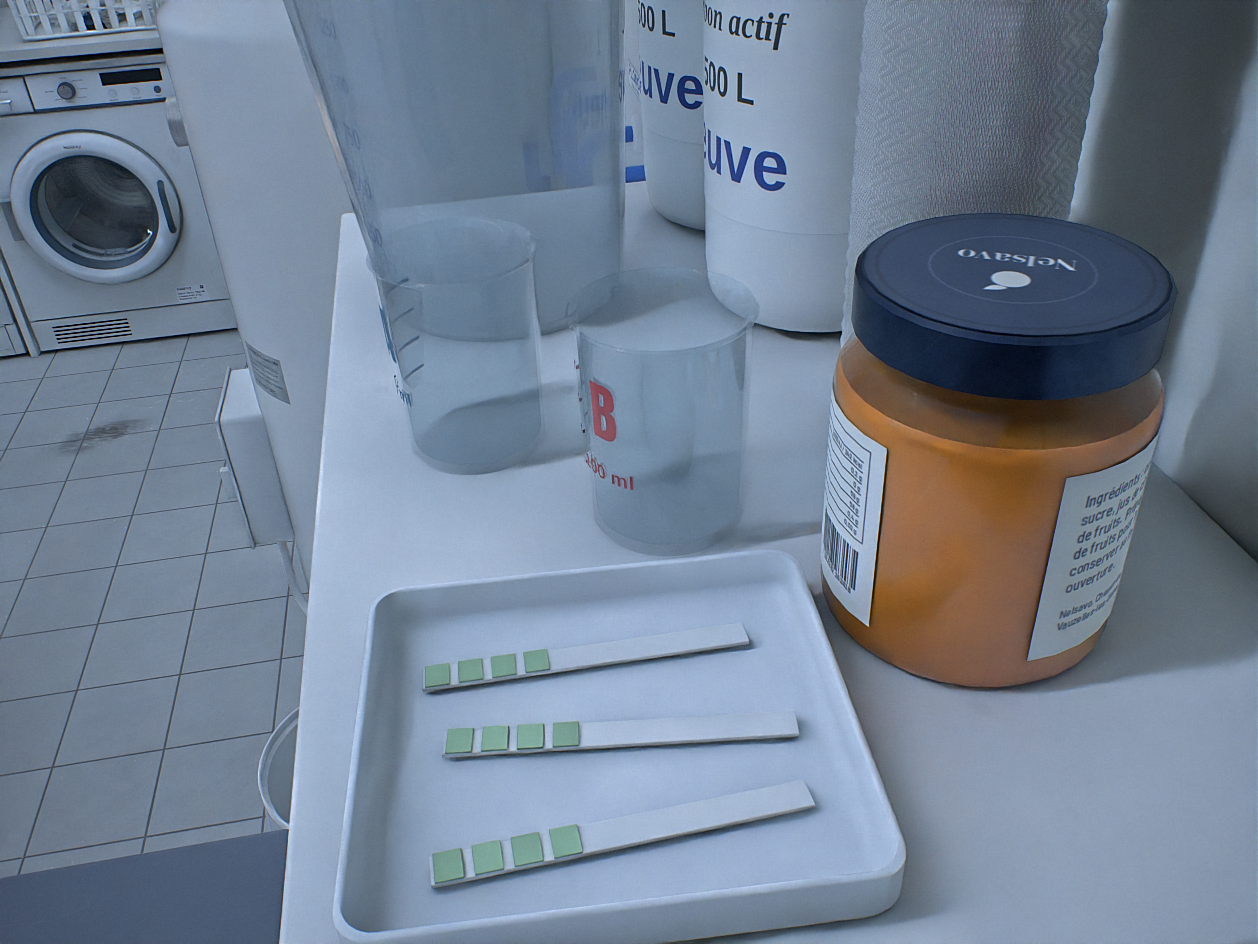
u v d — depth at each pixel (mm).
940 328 233
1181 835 242
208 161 1586
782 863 238
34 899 718
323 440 393
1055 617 264
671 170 510
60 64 3004
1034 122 289
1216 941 221
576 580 302
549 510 351
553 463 373
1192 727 267
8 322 3366
